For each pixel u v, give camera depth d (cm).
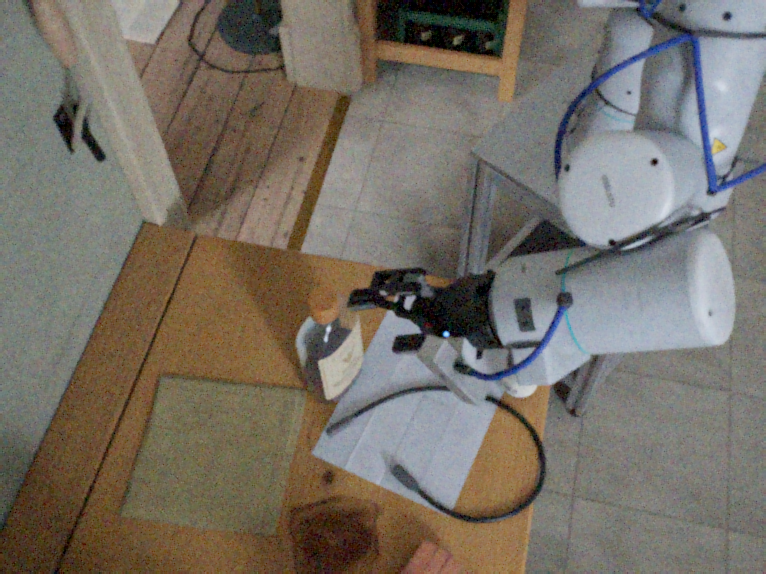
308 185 217.6
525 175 139.8
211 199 216.1
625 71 122.1
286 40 223.7
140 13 251.1
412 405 104.4
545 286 75.0
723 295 70.2
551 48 241.5
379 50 227.0
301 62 228.3
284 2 213.3
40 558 95.8
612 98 127.4
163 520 97.5
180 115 231.3
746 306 196.6
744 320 194.7
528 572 166.6
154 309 112.4
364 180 218.2
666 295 68.5
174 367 107.9
